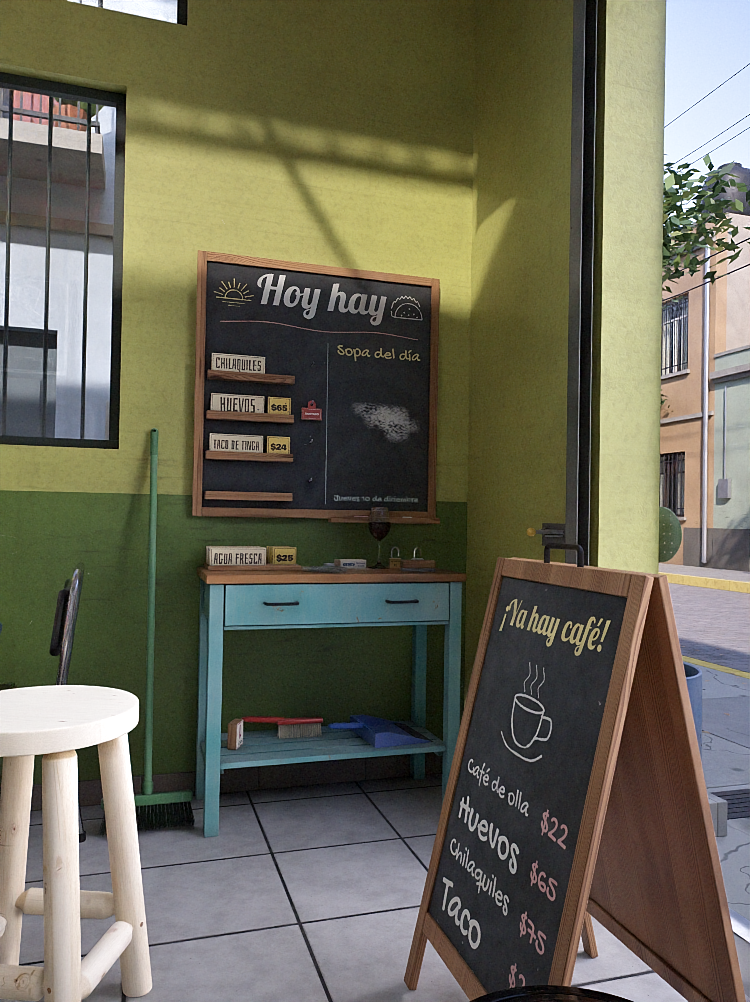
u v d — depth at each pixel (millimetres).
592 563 2187
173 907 1928
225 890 2018
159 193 2681
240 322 2734
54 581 2563
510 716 1503
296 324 2795
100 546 2608
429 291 2954
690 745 1239
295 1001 1565
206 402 2695
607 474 2171
